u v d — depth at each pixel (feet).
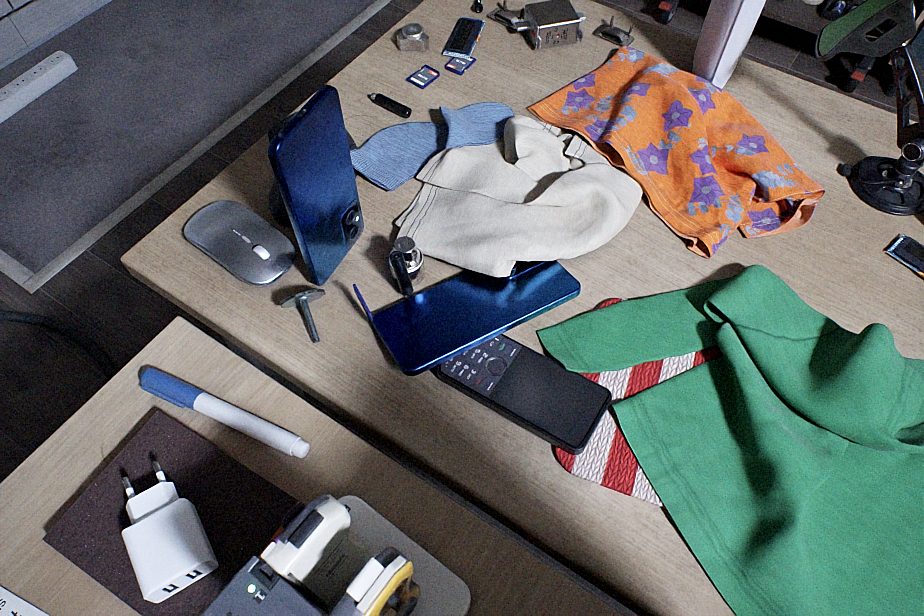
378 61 2.361
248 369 1.549
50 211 5.140
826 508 1.496
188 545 1.213
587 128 2.078
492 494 1.522
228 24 6.429
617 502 1.512
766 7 5.743
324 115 1.493
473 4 2.547
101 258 4.895
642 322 1.746
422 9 2.529
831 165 2.088
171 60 6.132
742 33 2.069
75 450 1.441
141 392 1.517
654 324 1.743
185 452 1.392
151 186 5.270
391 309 1.760
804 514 1.477
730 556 1.439
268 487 1.351
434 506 1.377
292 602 0.904
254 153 2.113
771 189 1.924
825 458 1.520
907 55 1.781
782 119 2.202
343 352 1.722
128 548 1.217
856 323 1.772
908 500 1.506
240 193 2.020
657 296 1.802
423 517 1.365
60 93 5.882
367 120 2.196
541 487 1.531
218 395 1.513
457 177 1.981
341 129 1.586
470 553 1.326
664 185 2.009
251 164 2.086
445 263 1.878
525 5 2.392
